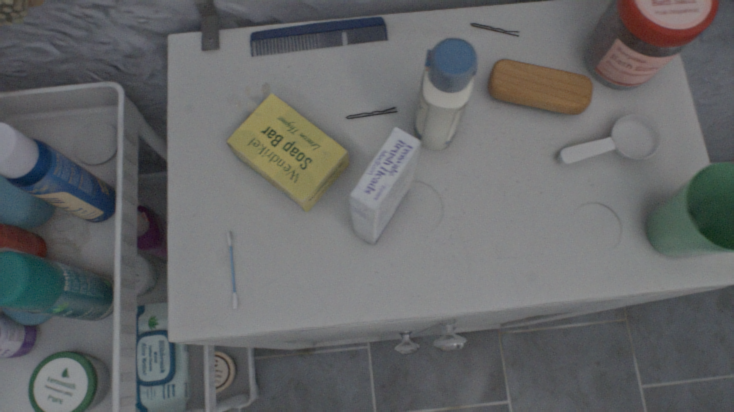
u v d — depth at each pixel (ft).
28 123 2.170
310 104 1.771
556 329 4.199
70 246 2.038
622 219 1.665
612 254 1.637
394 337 3.484
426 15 1.856
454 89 1.377
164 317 2.866
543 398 4.067
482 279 1.620
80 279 1.718
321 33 1.830
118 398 1.739
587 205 1.678
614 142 1.675
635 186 1.693
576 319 4.218
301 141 1.613
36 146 1.582
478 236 1.654
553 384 4.093
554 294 1.607
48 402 1.738
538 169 1.709
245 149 1.607
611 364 4.128
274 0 1.818
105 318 1.967
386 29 1.833
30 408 1.887
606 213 1.671
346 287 1.616
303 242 1.652
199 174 1.710
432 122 1.523
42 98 2.065
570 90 1.656
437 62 1.332
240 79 1.796
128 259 1.940
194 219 1.672
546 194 1.688
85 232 2.052
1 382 1.910
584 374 4.111
